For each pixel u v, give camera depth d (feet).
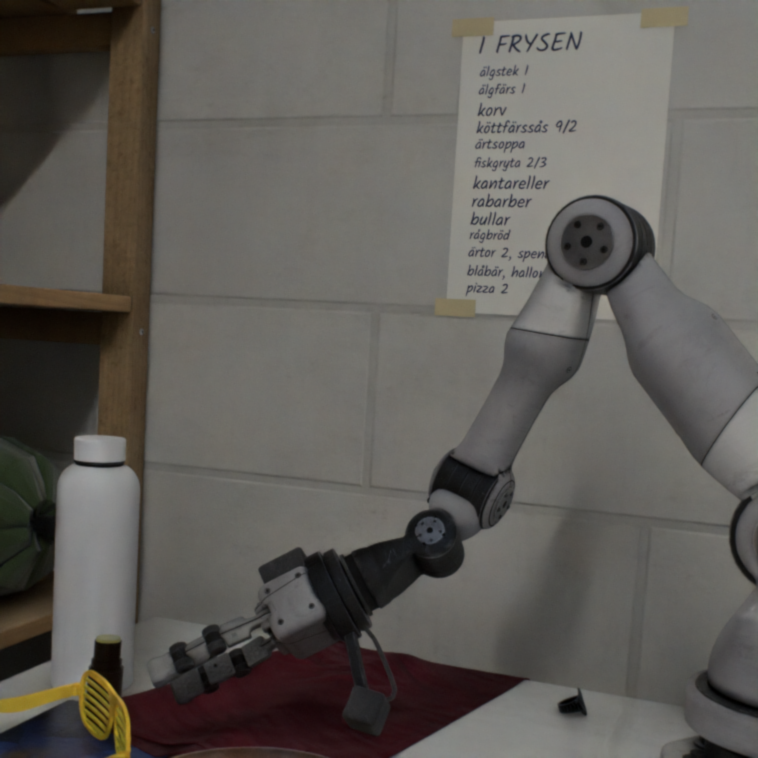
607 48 3.304
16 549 3.454
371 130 3.611
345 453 3.722
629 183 3.306
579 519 3.440
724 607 3.294
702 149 3.232
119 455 2.889
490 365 3.514
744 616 2.096
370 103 3.606
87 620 2.847
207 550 3.948
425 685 3.106
